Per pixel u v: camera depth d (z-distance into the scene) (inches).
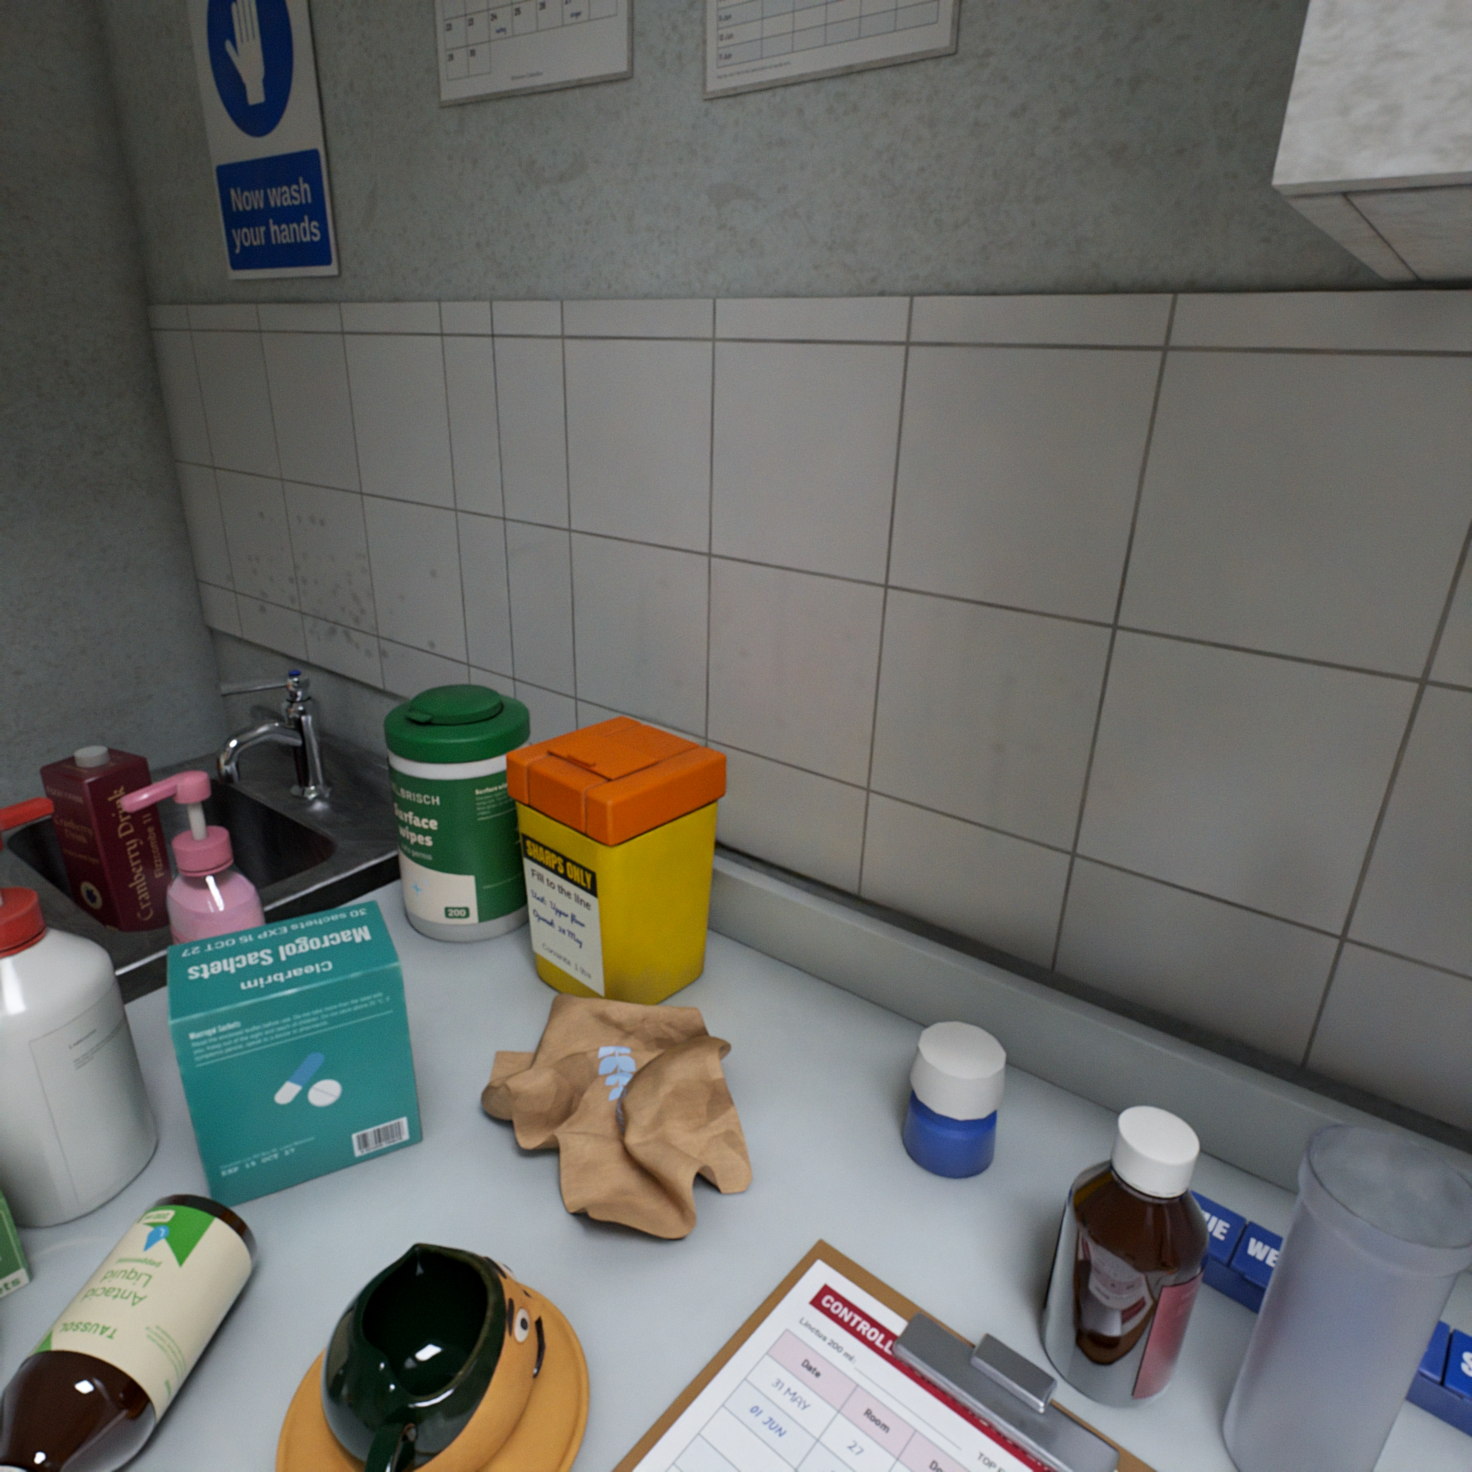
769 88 23.48
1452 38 7.70
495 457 32.88
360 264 34.64
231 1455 16.10
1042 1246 20.31
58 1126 19.37
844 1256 19.83
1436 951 19.85
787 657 27.79
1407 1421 17.12
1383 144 8.14
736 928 30.33
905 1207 21.15
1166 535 20.71
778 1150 22.57
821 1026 26.78
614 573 31.03
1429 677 18.58
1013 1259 20.00
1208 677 21.01
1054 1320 17.69
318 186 34.55
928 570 24.32
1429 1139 20.25
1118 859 23.46
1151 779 22.41
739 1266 19.68
